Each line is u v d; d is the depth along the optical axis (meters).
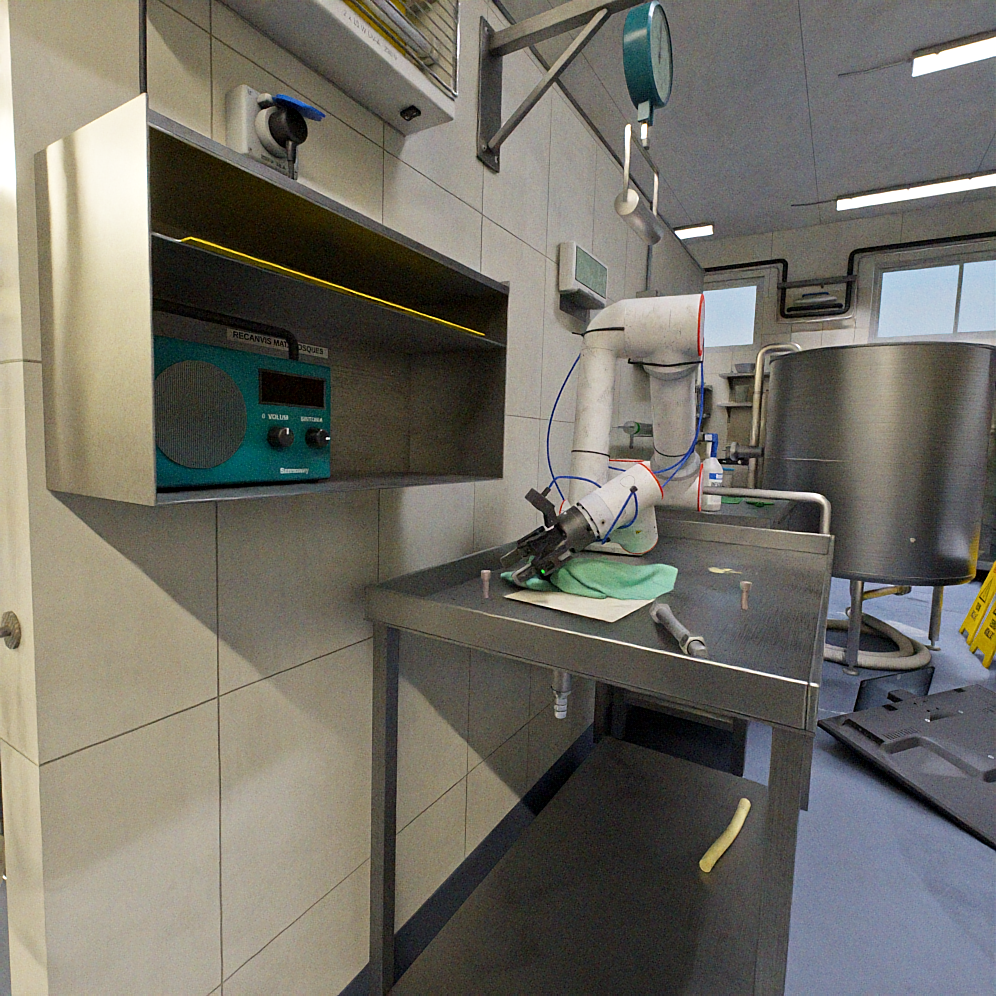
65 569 0.572
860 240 5.650
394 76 0.787
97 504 0.593
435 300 0.933
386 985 0.928
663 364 1.114
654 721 2.190
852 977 1.145
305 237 0.657
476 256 1.148
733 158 4.560
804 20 3.079
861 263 5.657
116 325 0.464
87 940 0.614
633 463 1.386
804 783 1.466
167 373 0.518
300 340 0.794
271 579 0.783
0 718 0.612
